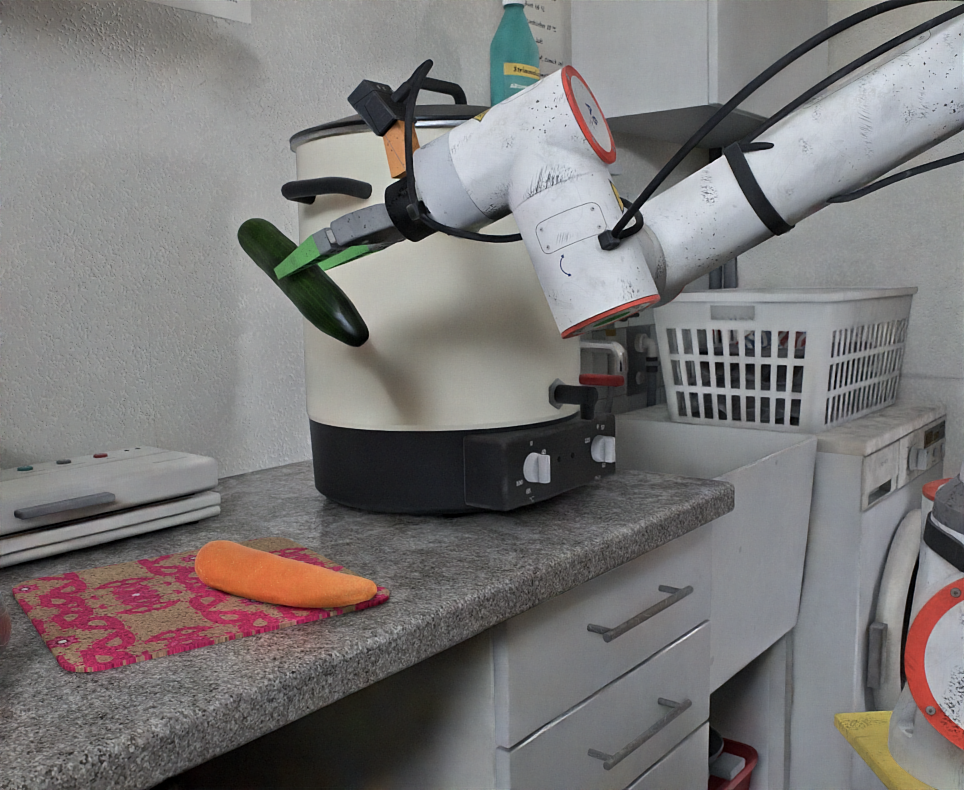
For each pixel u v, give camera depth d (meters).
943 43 0.656
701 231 0.746
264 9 1.339
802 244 2.330
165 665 0.679
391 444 1.056
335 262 0.841
